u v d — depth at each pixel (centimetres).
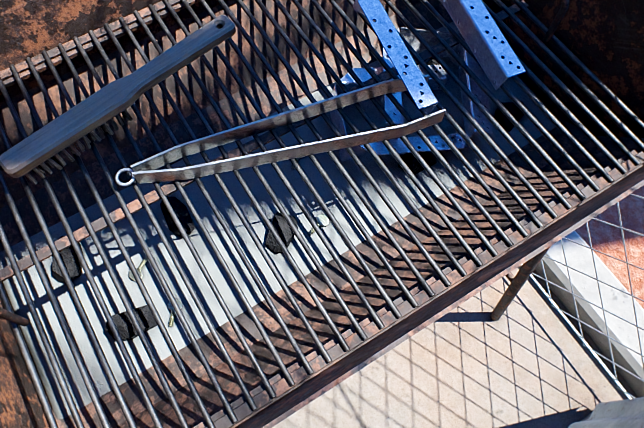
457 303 43.9
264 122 57.2
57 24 62.6
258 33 75.5
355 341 50.1
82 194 72.3
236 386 56.3
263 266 69.1
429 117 57.2
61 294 67.6
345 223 71.5
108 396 62.4
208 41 59.0
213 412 53.8
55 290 67.8
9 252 53.2
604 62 66.9
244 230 71.1
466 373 120.5
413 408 117.5
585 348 122.7
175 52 58.2
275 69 78.5
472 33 61.1
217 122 76.6
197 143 56.2
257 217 71.9
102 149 72.5
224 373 59.7
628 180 53.6
